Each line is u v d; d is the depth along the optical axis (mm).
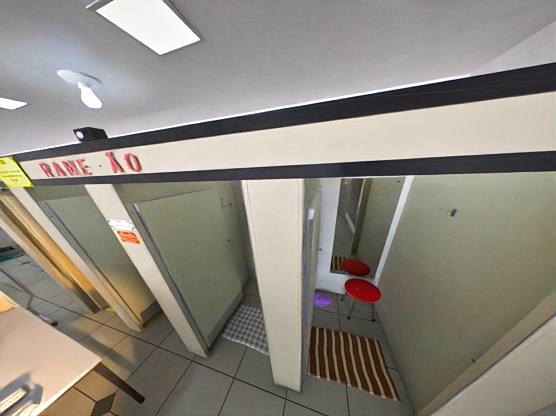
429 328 894
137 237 767
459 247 741
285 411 1004
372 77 859
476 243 663
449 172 310
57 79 738
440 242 858
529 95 245
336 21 513
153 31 513
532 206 496
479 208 661
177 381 1175
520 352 447
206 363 1277
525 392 507
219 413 1011
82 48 569
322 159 373
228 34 541
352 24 527
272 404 1037
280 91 964
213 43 576
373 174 349
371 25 535
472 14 513
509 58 688
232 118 382
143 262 867
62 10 437
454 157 298
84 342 1488
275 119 356
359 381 1119
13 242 3428
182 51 607
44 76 712
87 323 1681
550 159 264
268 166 411
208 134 419
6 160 786
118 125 1452
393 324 1292
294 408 1015
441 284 831
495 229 595
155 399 1087
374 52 666
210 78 792
